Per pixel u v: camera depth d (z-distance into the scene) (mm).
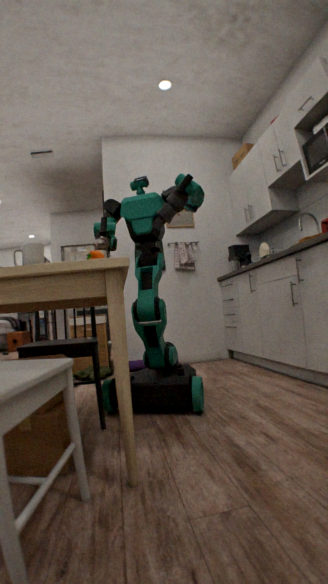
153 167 3215
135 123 2984
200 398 1423
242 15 1587
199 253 3181
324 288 1482
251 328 2477
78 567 478
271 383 1860
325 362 1494
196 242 3127
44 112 2585
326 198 2057
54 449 911
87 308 7425
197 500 718
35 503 461
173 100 2629
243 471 840
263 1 1437
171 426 1337
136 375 1868
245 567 440
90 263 841
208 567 459
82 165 3800
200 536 564
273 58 2010
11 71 1952
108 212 1842
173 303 3100
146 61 2079
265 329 2222
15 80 2067
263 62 2072
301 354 1738
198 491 764
